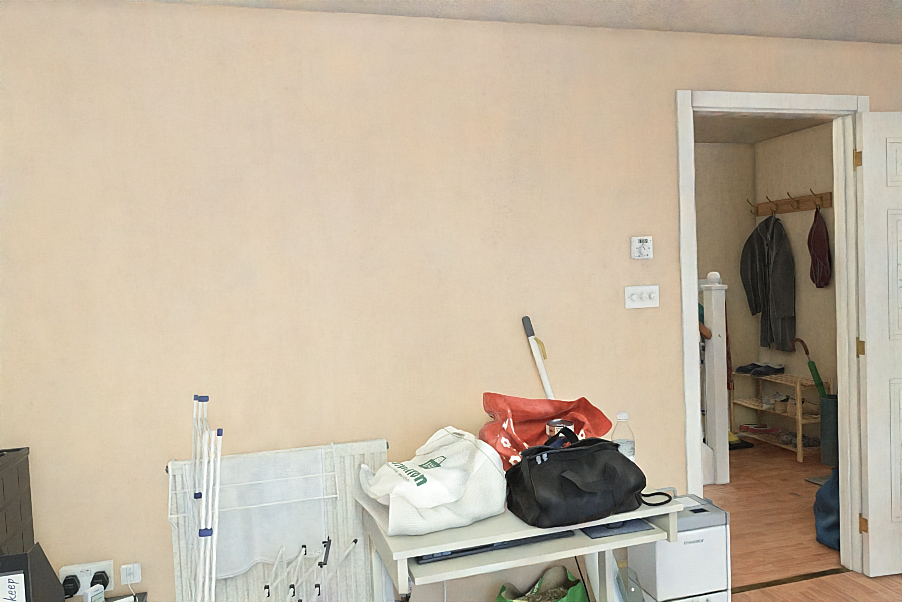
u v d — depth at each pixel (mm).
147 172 2133
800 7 2406
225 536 2087
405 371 2368
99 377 2116
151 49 2124
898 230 2814
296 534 2167
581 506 1629
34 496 2079
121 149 2111
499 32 2418
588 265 2537
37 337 2067
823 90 2786
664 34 2588
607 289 2560
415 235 2362
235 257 2209
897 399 2845
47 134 2057
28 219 2051
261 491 2133
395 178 2337
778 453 4752
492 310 2444
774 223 4886
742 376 5254
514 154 2447
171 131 2147
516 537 1605
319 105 2263
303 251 2265
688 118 2609
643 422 2618
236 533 2096
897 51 2877
